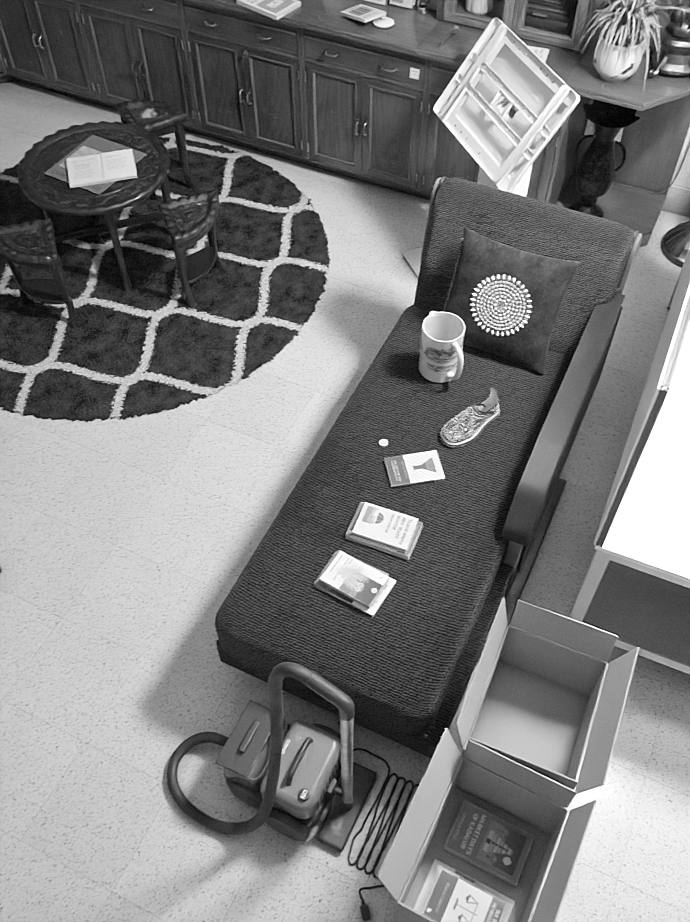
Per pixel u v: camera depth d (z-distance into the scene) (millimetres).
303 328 4091
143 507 3503
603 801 2830
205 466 3622
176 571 3332
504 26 3595
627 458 2304
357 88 4268
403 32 4035
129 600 3259
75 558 3366
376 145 4471
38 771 2890
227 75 4555
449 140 4266
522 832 2502
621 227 3166
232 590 2825
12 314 4133
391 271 4321
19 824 2792
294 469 3612
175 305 4171
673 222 4537
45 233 3846
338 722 2985
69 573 3327
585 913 2638
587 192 4248
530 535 2935
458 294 3306
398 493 3012
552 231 3189
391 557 2863
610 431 3726
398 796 2840
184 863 2723
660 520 2625
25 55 5066
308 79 4351
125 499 3526
